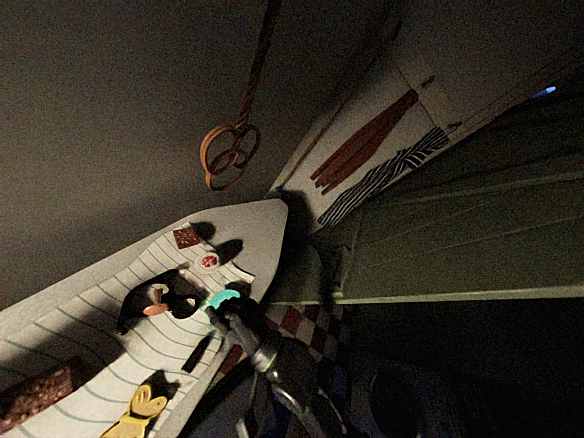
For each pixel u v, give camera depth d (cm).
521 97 54.0
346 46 52.1
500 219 26.8
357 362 140.9
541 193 25.1
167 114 24.3
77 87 15.2
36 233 21.7
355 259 54.1
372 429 101.0
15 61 11.8
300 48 36.1
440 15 50.9
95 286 24.5
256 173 80.9
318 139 96.9
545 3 42.3
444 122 66.5
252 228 52.1
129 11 14.3
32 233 21.3
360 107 77.4
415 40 56.6
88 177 21.9
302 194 132.7
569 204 20.9
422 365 106.2
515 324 86.7
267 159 77.9
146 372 23.7
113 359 22.3
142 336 25.3
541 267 18.0
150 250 31.5
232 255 42.9
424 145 70.5
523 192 27.7
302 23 31.0
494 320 94.1
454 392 84.3
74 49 13.5
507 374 77.2
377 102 73.3
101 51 14.7
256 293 42.0
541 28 44.9
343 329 158.4
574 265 16.1
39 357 18.8
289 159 115.3
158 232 34.2
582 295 15.0
